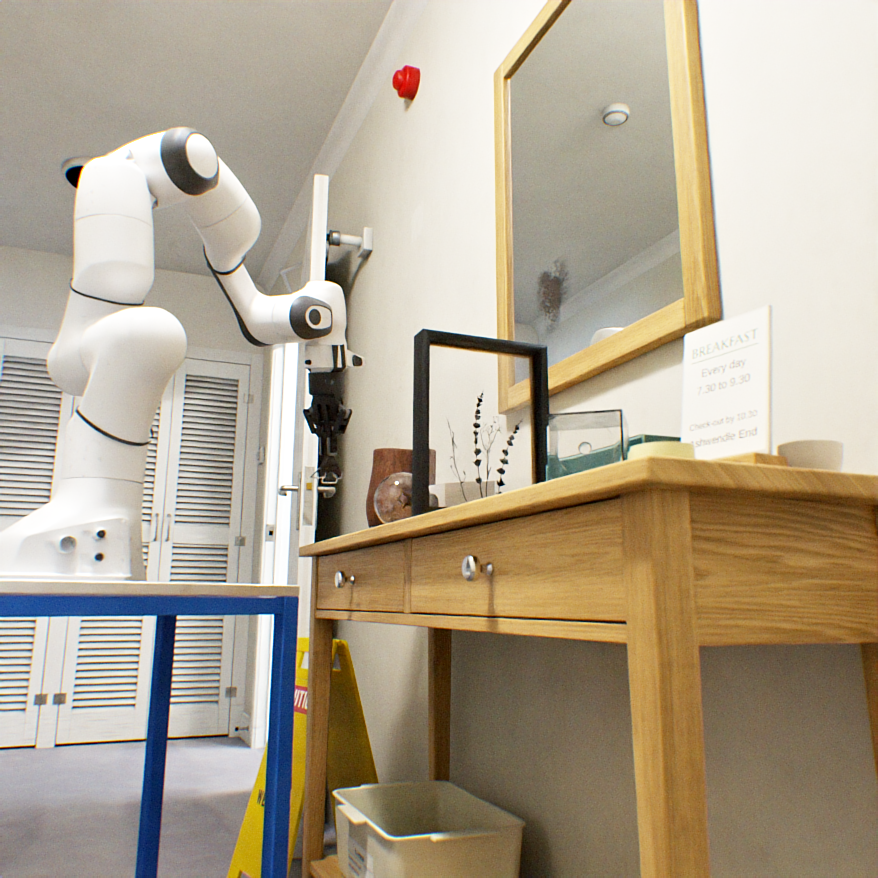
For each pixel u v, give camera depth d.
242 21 2.526
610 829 1.191
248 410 4.446
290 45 2.634
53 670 3.831
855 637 0.704
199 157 1.218
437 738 1.656
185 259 4.299
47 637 4.243
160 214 3.798
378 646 2.245
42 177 3.469
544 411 1.150
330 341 1.607
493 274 1.751
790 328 0.952
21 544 0.992
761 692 0.945
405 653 2.044
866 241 0.864
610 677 1.224
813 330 0.920
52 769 3.276
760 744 0.939
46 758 3.502
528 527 0.828
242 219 1.385
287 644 1.082
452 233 1.999
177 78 2.805
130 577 1.050
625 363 1.260
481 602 0.915
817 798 0.860
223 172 1.353
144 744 3.850
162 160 1.205
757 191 1.023
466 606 0.951
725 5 1.112
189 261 4.325
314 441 2.387
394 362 2.338
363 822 1.300
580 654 1.305
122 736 3.890
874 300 0.848
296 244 3.923
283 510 4.036
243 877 2.009
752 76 1.050
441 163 2.118
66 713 3.819
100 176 1.151
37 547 1.002
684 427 0.834
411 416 2.161
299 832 2.150
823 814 0.851
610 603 0.683
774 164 1.000
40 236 4.035
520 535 0.843
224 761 3.452
